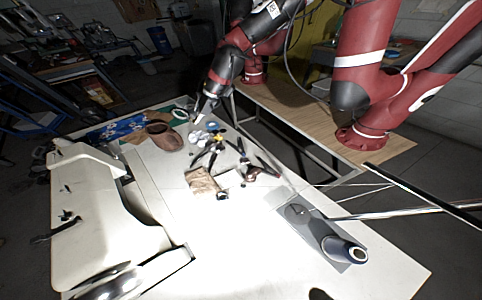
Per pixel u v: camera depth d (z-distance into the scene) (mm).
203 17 3250
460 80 1296
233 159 737
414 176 1336
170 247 499
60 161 452
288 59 1913
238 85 1197
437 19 1189
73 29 2978
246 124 1965
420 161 1427
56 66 1600
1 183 1643
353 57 388
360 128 652
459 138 1532
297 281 435
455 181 1280
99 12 3206
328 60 1463
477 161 1383
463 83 1295
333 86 473
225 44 452
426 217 1124
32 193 1529
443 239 1032
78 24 3187
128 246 350
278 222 540
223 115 2128
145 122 984
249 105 2237
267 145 1703
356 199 1246
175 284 451
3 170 1766
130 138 893
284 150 1638
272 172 674
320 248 412
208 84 519
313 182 1373
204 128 904
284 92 1078
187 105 1075
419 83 448
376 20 330
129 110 2402
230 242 511
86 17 3170
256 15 458
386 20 330
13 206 1450
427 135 1621
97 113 1627
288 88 1109
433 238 1040
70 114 2461
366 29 344
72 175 428
